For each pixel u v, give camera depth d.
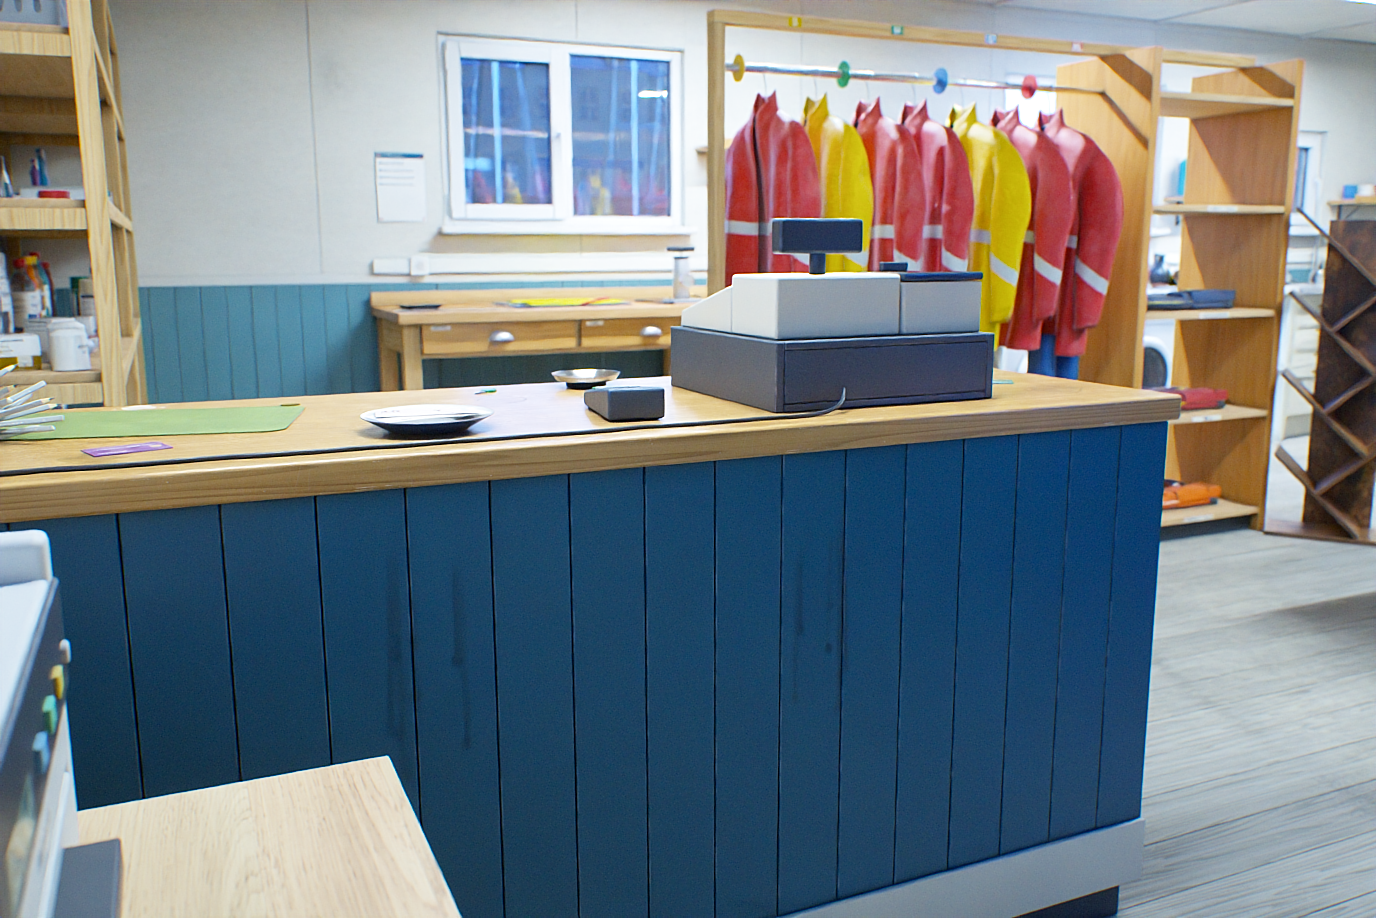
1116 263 4.293
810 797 1.637
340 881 0.824
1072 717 1.828
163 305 4.766
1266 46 7.101
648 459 1.421
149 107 4.633
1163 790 2.449
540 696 1.438
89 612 1.207
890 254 3.768
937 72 4.001
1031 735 1.797
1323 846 2.222
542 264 5.389
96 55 2.568
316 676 1.317
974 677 1.729
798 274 1.681
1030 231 3.986
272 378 4.989
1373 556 4.288
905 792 1.709
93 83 2.445
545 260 5.392
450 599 1.369
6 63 2.781
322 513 1.291
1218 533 4.635
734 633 1.541
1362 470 4.620
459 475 1.325
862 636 1.630
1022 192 3.827
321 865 0.845
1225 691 2.994
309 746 1.326
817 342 1.611
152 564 1.225
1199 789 2.453
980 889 1.790
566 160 5.422
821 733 1.627
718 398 1.764
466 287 5.277
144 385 4.734
